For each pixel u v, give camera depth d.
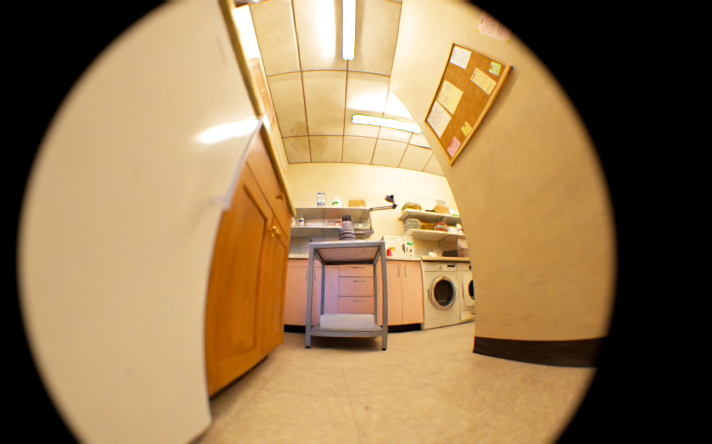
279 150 2.502
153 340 0.137
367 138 2.444
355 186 2.925
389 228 2.668
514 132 0.247
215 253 0.316
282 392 0.468
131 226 0.114
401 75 1.004
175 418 0.120
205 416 0.186
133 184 0.105
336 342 1.379
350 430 0.268
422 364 0.658
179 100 0.120
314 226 2.345
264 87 0.908
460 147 0.665
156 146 0.121
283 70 1.276
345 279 1.890
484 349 0.533
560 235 0.158
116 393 0.052
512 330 0.383
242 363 0.399
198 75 0.122
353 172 3.024
